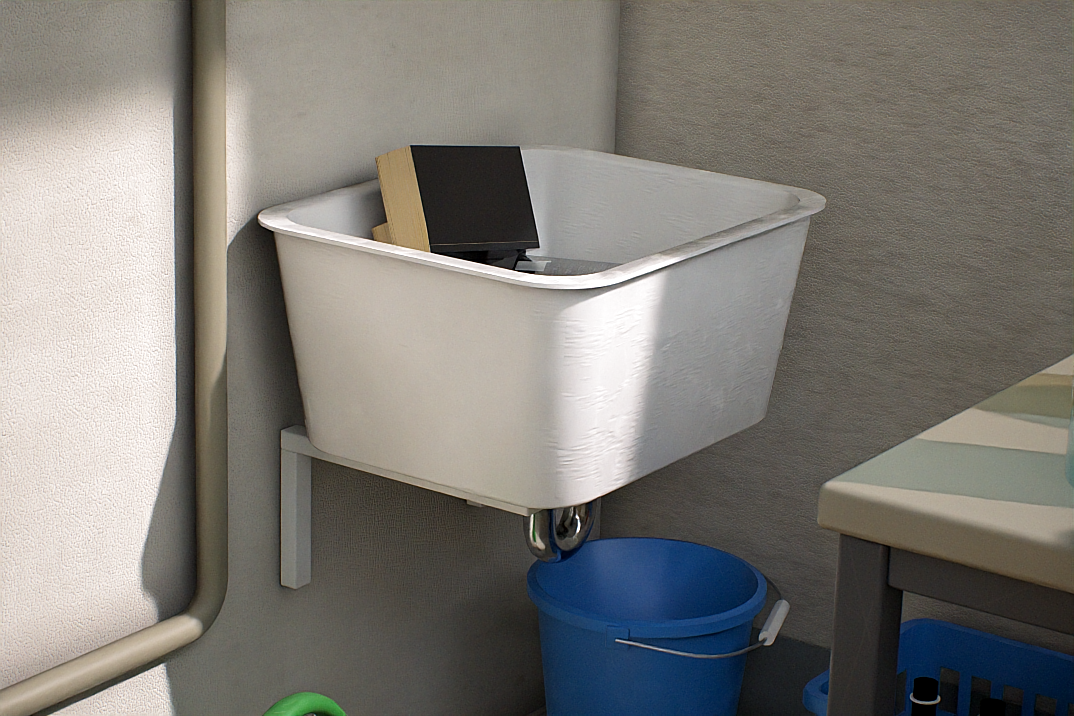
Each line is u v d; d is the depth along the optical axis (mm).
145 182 2390
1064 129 2686
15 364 2299
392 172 2562
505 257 2691
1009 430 1175
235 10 2444
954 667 2853
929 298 2820
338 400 2503
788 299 2635
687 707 2784
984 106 2733
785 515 2990
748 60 2887
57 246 2313
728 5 2886
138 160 2377
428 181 2556
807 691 2676
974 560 1064
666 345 2456
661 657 2751
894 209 2821
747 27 2878
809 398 2937
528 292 2321
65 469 2376
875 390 2885
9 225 2261
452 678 2953
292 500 2625
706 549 2942
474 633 2972
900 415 2873
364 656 2807
